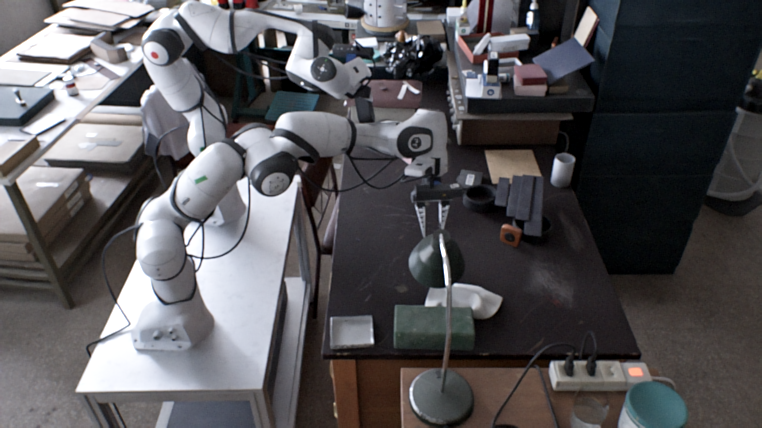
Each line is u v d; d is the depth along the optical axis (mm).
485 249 1792
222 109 1930
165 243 1390
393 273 1718
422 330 1467
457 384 1357
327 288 2736
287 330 2348
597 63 2216
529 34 2400
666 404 1212
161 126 2677
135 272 1865
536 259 1752
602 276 1690
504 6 2593
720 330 2490
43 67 2900
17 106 2505
